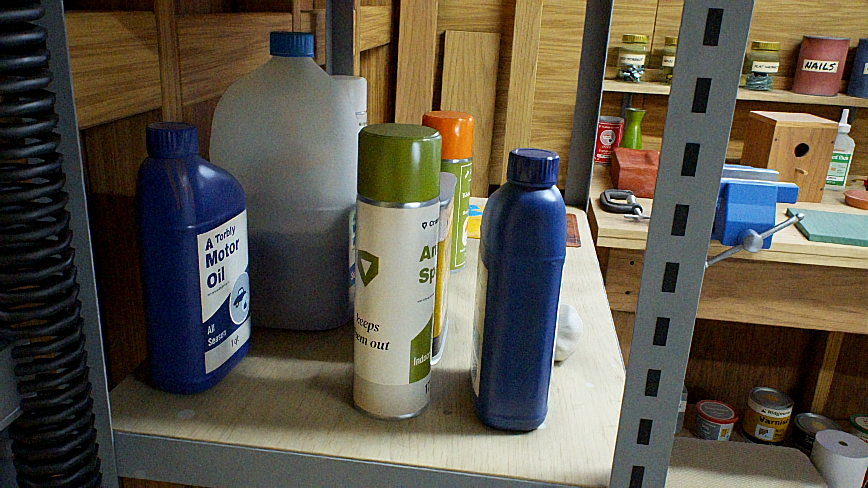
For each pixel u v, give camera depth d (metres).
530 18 1.739
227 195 0.594
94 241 0.765
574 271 0.933
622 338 1.439
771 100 1.688
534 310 0.540
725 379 2.154
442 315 0.683
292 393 0.617
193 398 0.602
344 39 1.200
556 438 0.574
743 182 1.124
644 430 0.495
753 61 1.692
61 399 0.450
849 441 1.769
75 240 0.502
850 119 1.755
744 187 1.115
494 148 1.925
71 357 0.450
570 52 1.823
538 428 0.586
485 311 0.556
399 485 0.538
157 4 0.677
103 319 0.795
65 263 0.432
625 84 1.717
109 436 0.553
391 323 0.557
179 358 0.590
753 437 1.904
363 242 0.546
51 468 0.460
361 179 0.535
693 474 1.672
